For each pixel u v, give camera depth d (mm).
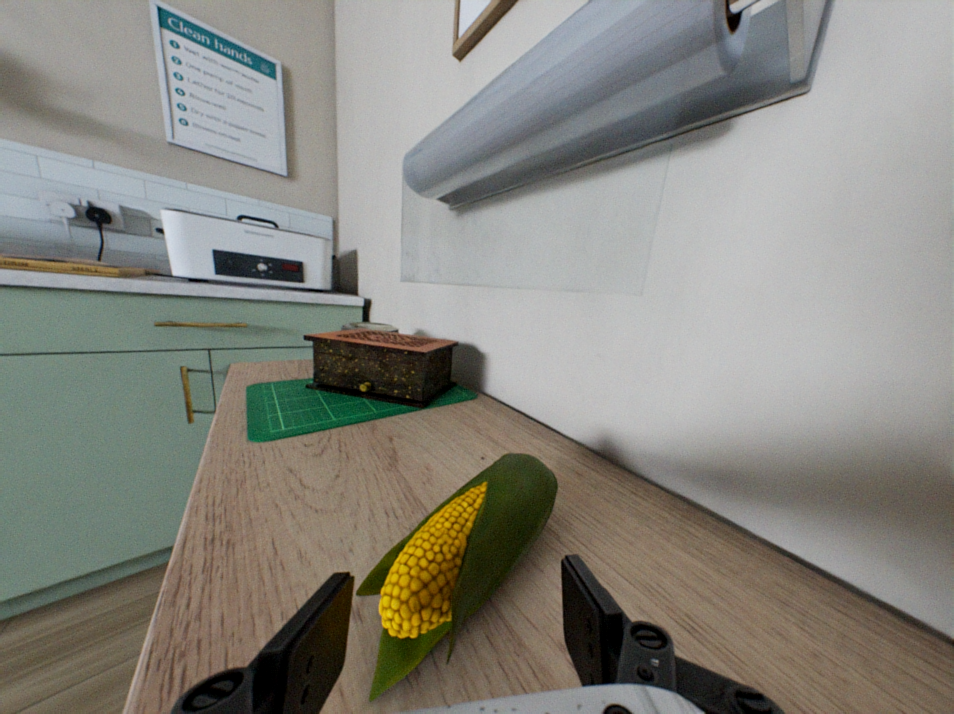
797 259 215
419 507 229
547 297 405
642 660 67
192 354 782
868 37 185
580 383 371
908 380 181
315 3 1172
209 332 795
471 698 124
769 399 232
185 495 835
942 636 177
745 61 225
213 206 1103
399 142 771
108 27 885
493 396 516
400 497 238
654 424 302
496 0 423
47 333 628
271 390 424
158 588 813
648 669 64
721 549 219
